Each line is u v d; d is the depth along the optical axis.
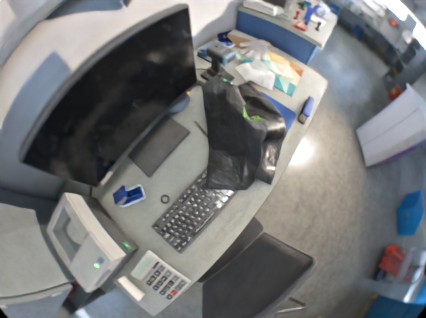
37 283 0.108
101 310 0.765
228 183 0.484
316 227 1.104
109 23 0.311
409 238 0.785
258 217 1.161
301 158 1.316
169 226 0.449
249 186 0.483
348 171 1.260
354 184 1.210
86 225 0.310
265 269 0.410
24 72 0.158
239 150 0.493
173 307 0.883
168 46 0.312
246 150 0.479
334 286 0.856
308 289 0.894
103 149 0.348
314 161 1.304
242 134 0.460
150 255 0.409
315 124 1.435
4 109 0.136
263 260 0.468
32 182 0.333
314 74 0.695
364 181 1.213
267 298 0.282
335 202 1.166
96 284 0.256
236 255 0.686
